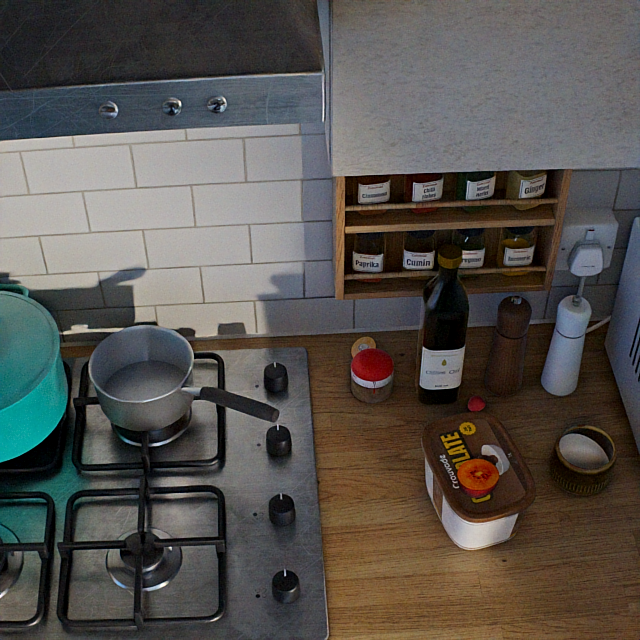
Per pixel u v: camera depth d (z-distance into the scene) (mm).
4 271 1566
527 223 1470
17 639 1310
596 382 1627
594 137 1083
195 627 1329
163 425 1498
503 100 1045
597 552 1412
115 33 828
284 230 1550
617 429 1561
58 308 1627
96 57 824
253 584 1375
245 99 840
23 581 1371
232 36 831
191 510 1456
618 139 1086
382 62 1006
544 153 1094
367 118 1050
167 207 1505
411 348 1678
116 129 851
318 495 1482
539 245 1570
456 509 1354
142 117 844
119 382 1557
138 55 826
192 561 1399
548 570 1393
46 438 1543
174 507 1460
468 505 1359
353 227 1456
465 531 1382
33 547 1362
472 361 1658
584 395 1608
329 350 1675
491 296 1671
